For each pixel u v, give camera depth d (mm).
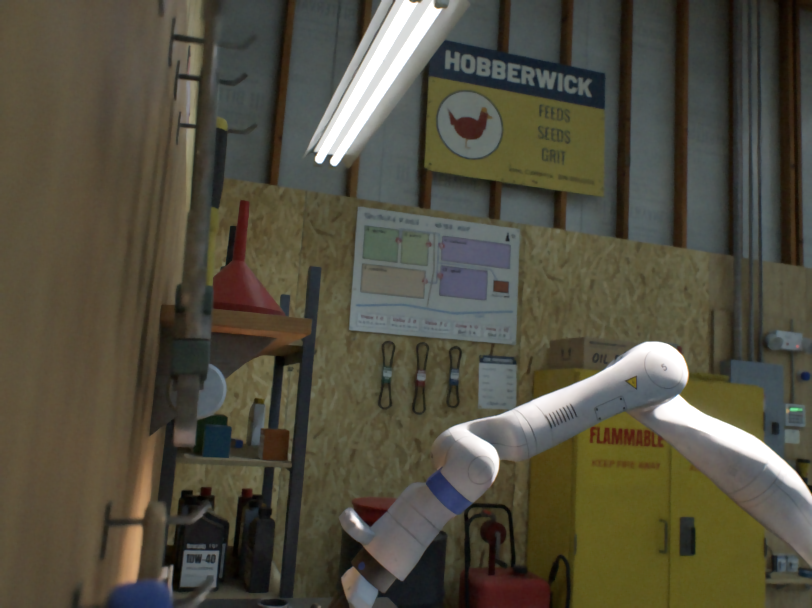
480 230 3697
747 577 3386
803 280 4299
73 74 186
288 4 3563
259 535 1913
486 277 3674
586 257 3875
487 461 881
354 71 2011
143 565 414
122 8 258
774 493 964
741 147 4300
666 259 4027
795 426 4096
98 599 431
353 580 867
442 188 3771
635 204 4117
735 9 4330
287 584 1866
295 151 3560
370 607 838
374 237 3522
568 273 3830
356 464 3367
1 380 148
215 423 2031
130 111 316
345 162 2730
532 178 3845
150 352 691
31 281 165
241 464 1873
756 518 998
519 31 4031
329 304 3424
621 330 3883
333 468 3333
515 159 3829
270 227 3386
